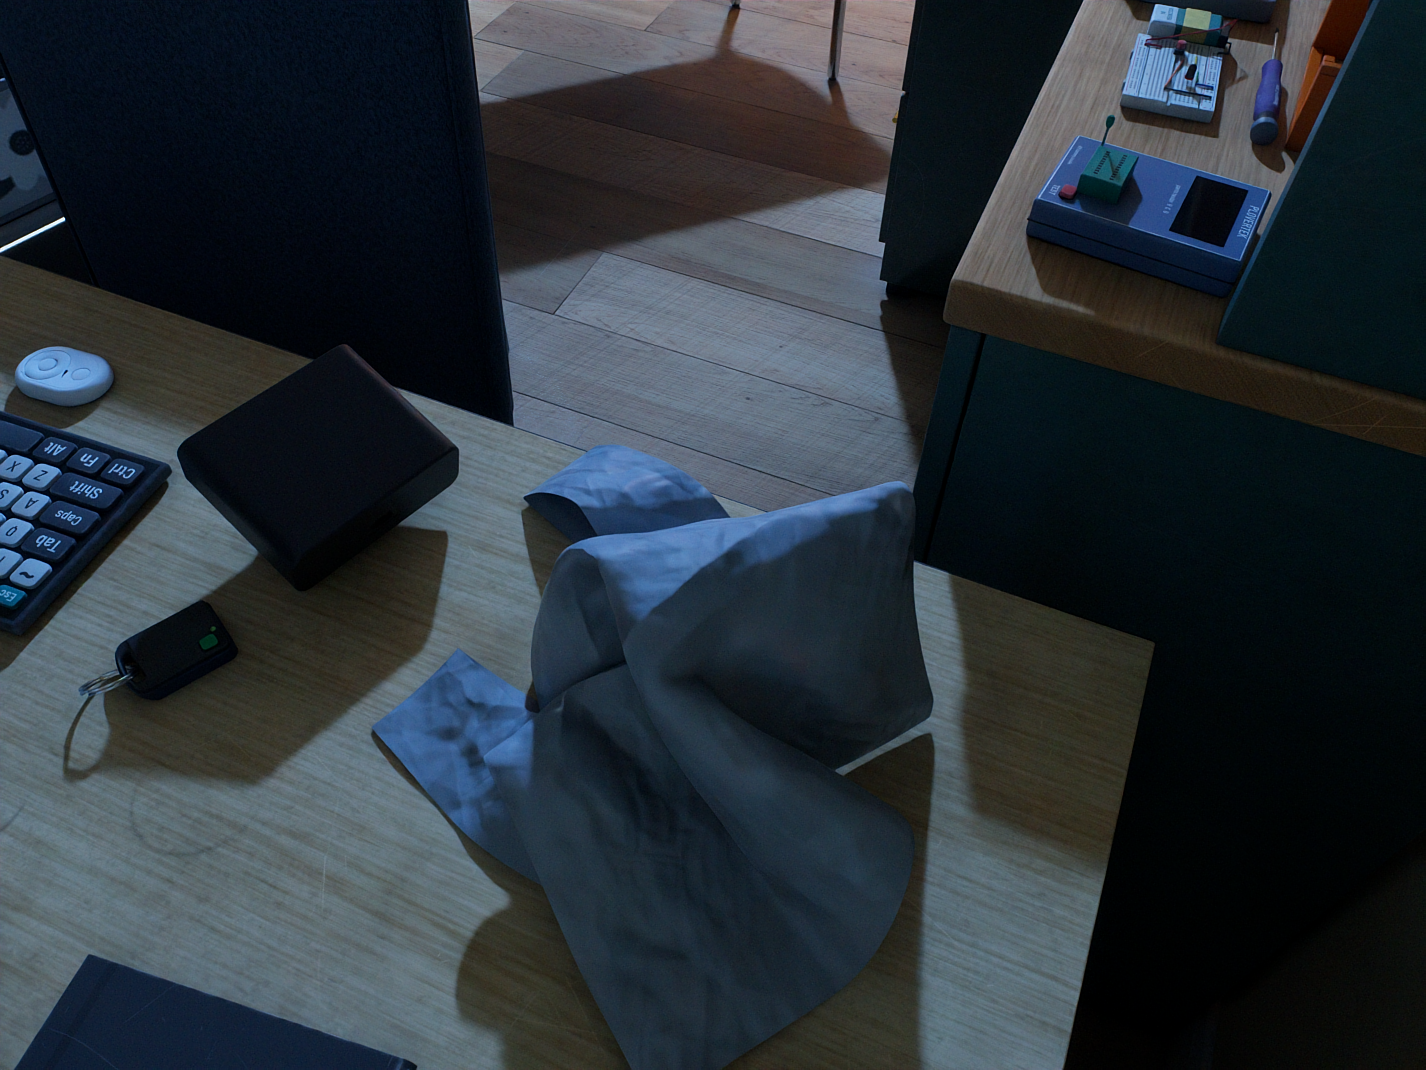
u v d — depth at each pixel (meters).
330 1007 0.460
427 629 0.579
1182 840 0.877
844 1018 0.460
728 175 2.145
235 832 0.507
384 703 0.551
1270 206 0.626
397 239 0.869
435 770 0.526
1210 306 0.569
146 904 0.486
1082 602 0.725
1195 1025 1.095
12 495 0.614
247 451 0.568
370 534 0.590
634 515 0.595
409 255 0.876
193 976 0.467
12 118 1.090
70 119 0.895
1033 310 0.572
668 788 0.498
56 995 0.461
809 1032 0.457
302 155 0.850
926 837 0.511
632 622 0.437
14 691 0.552
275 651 0.569
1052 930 0.485
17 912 0.482
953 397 0.645
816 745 0.508
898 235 1.820
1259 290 0.520
